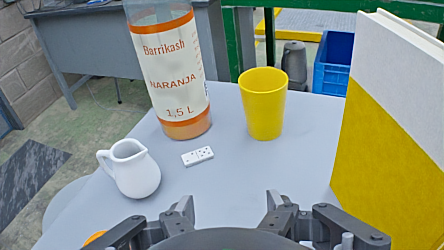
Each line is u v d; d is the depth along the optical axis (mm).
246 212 372
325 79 1241
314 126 484
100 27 1419
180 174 437
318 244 148
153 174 388
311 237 151
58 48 1664
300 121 498
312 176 404
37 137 1812
